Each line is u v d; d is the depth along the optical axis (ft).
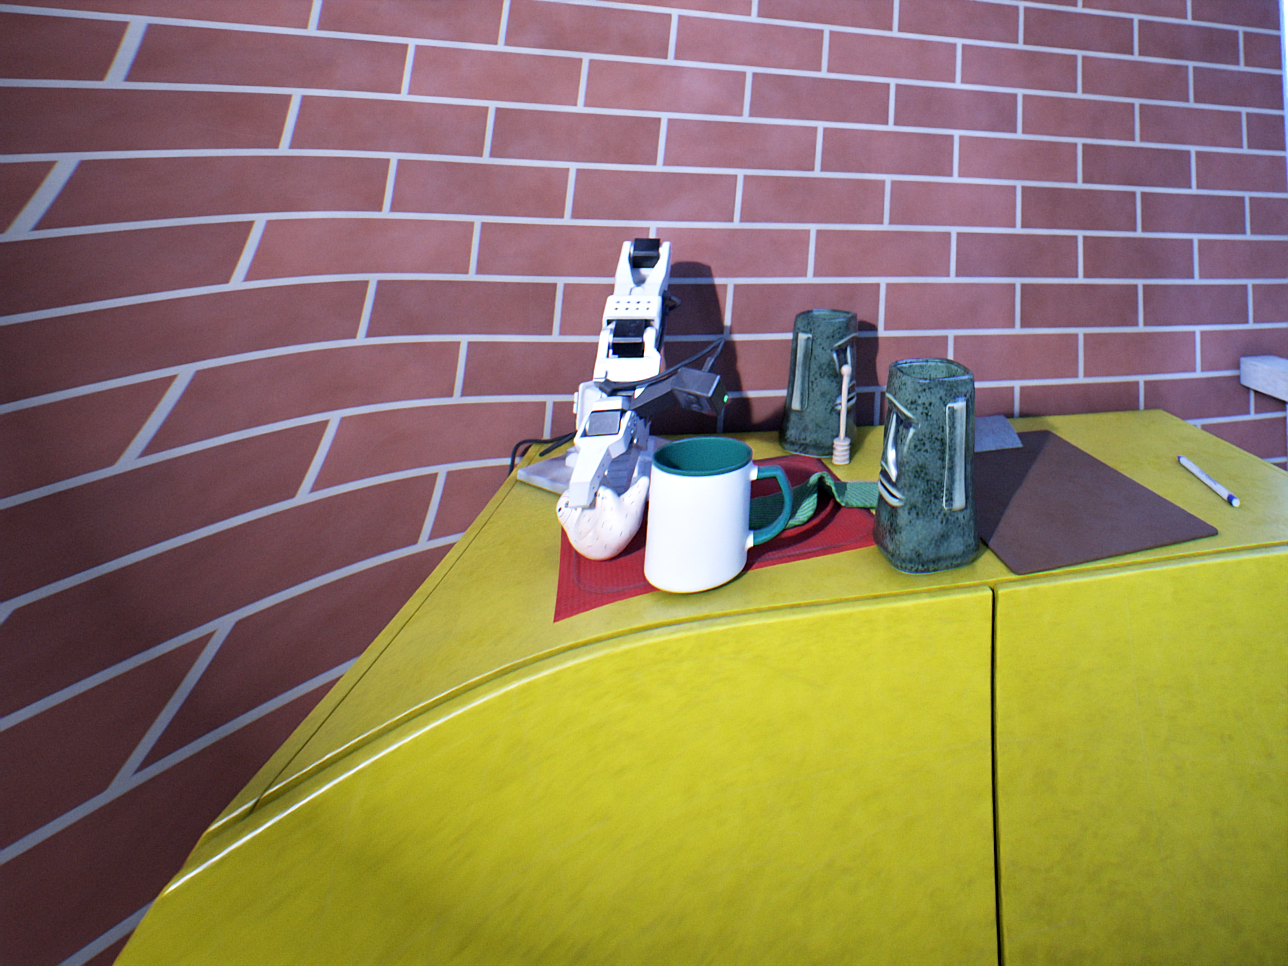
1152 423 3.255
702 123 3.165
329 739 1.518
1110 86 3.799
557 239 2.930
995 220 3.495
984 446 2.820
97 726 2.519
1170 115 3.878
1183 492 2.465
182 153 2.650
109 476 2.542
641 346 2.226
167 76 2.676
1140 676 1.889
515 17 3.011
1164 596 1.942
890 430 2.007
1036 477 2.553
